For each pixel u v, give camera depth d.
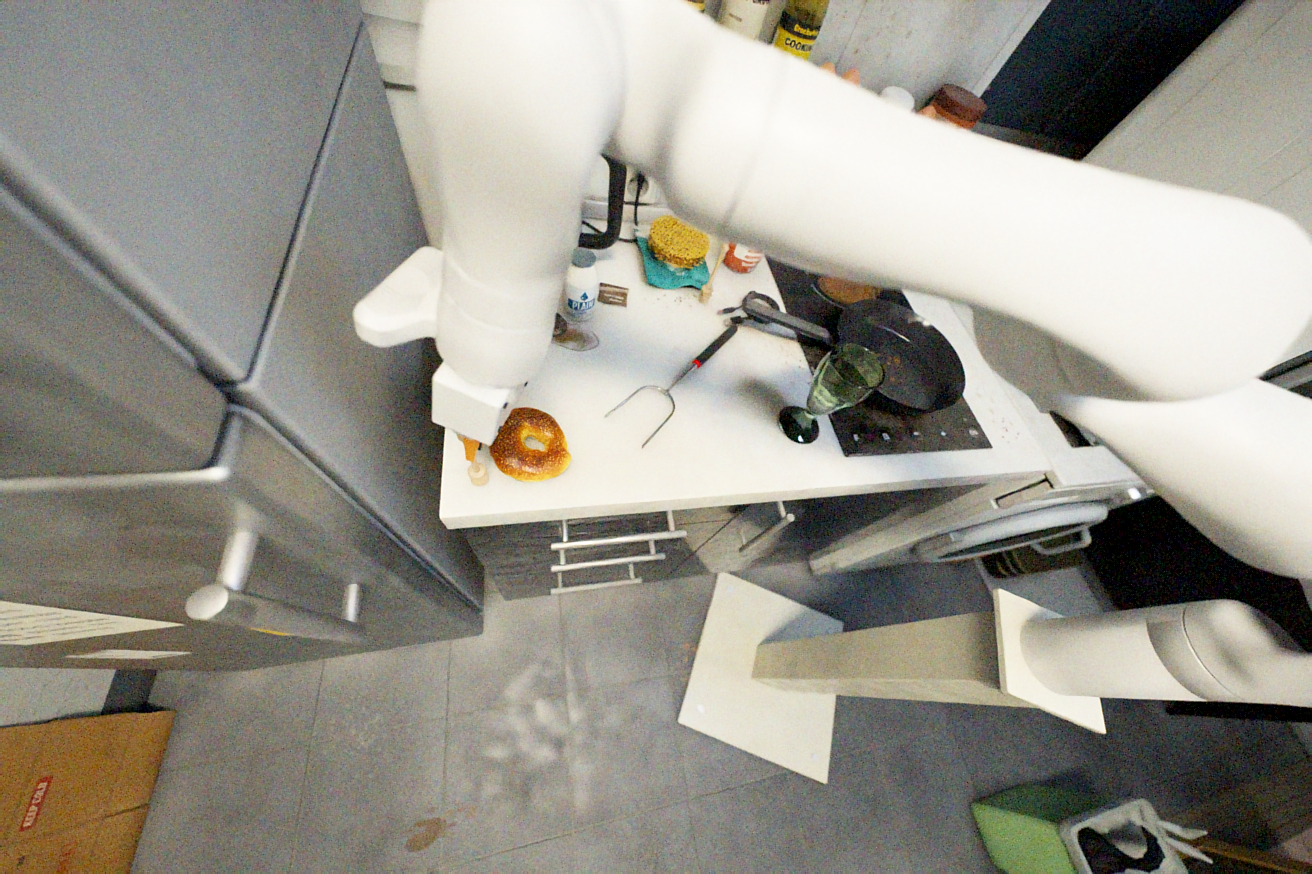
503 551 0.705
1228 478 0.256
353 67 0.454
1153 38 0.783
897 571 1.572
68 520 0.252
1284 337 0.184
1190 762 1.471
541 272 0.223
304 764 0.987
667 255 0.701
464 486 0.496
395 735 1.046
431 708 1.086
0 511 0.232
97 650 0.566
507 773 1.059
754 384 0.671
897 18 0.691
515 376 0.290
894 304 0.767
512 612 1.230
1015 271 0.176
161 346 0.205
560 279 0.244
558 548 0.584
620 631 1.269
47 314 0.157
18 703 0.743
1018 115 0.870
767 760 1.196
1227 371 0.187
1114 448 0.286
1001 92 0.824
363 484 0.427
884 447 0.661
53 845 0.753
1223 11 0.763
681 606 1.342
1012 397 0.831
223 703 1.006
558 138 0.154
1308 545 0.254
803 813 1.155
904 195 0.168
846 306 0.809
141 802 0.892
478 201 0.184
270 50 0.304
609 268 0.723
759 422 0.637
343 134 0.420
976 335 0.268
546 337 0.282
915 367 0.761
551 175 0.167
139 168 0.197
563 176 0.168
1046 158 0.171
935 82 0.784
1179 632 0.422
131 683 0.944
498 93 0.142
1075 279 0.175
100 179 0.179
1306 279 0.177
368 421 0.447
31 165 0.154
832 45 0.709
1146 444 0.273
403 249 0.599
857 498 0.769
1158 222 0.169
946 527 0.978
